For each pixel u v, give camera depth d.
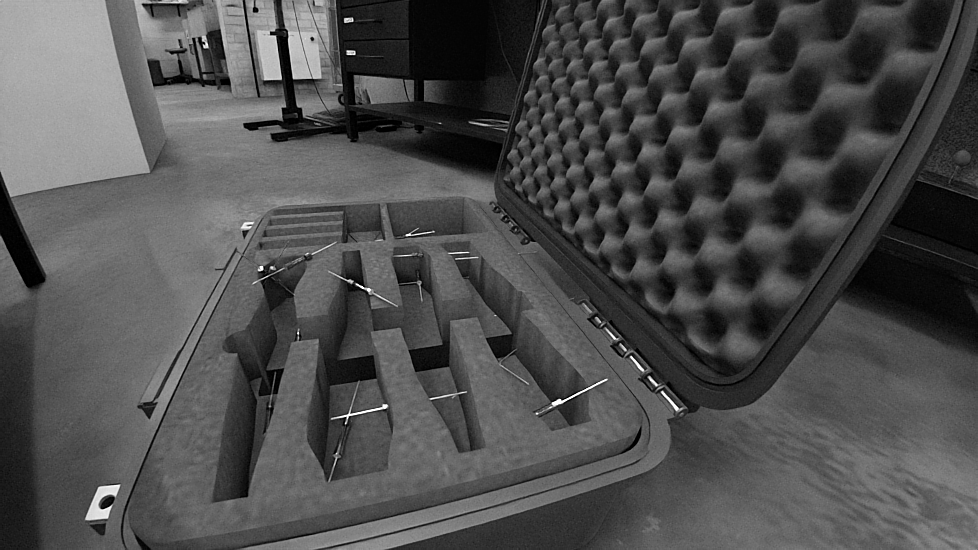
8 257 0.670
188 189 1.070
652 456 0.237
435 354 0.395
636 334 0.325
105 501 0.188
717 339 0.272
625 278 0.356
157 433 0.213
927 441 0.410
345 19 1.445
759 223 0.241
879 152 0.175
